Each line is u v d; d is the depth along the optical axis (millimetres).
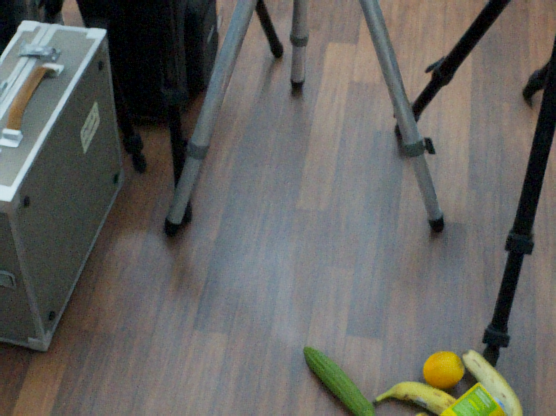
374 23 1894
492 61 2550
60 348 1948
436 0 2725
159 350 1948
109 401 1869
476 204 2213
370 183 2254
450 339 1969
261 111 2412
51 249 1887
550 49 2589
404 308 2021
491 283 2064
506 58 2559
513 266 1837
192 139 2026
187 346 1956
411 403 1871
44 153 1784
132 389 1887
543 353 1946
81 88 1910
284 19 2658
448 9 2698
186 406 1864
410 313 2012
